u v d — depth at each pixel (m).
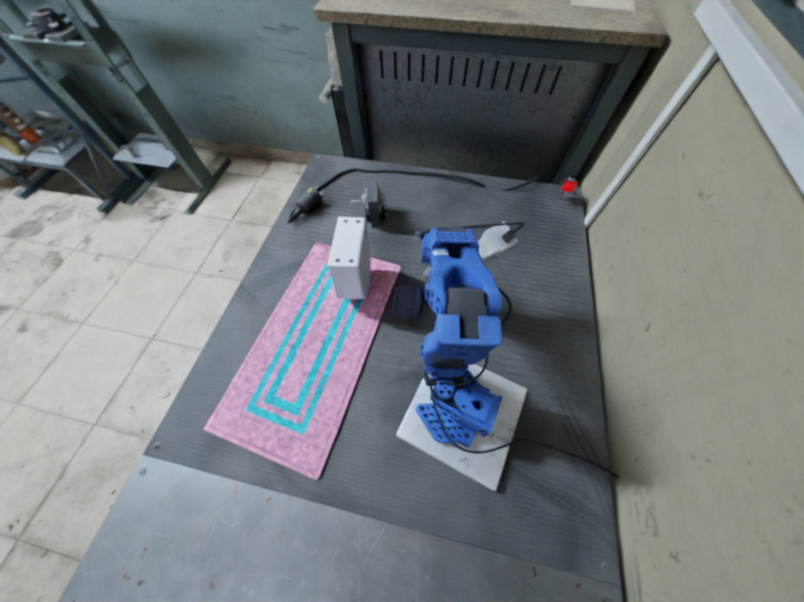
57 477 1.181
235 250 1.724
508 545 0.372
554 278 0.562
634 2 0.519
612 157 0.587
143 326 1.496
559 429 0.434
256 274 0.576
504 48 0.527
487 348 0.239
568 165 0.681
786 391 0.238
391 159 0.830
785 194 0.265
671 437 0.335
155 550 0.374
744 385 0.269
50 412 1.305
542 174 0.772
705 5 0.382
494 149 0.742
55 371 1.390
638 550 0.352
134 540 0.379
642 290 0.428
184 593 0.354
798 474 0.221
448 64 0.608
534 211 0.646
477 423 0.364
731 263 0.303
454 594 0.350
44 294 1.596
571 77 0.583
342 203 0.666
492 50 0.533
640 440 0.380
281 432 0.434
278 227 0.634
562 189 0.631
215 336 0.514
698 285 0.337
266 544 0.375
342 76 0.621
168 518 0.390
